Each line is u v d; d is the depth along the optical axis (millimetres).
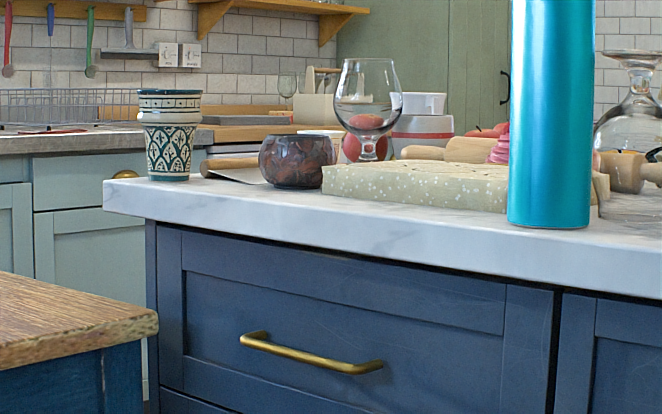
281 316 1020
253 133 2906
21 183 2350
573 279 747
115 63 3236
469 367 864
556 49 775
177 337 1131
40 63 3006
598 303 765
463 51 3747
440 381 887
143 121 1132
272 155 1069
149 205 1100
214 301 1091
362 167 1012
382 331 929
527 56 787
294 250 990
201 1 3397
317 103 3231
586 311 773
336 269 953
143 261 2679
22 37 2943
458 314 860
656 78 3962
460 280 856
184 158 1148
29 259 2383
